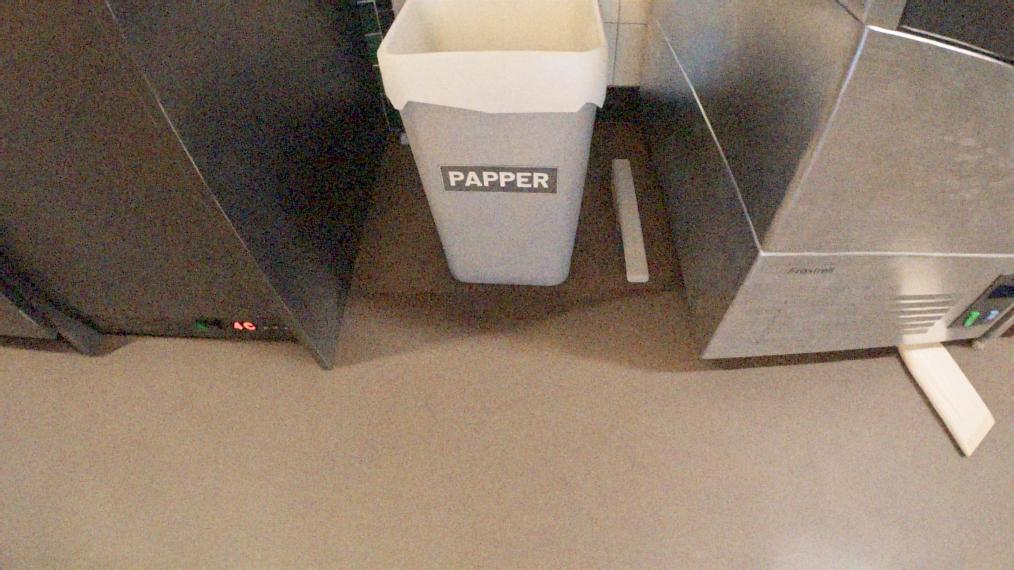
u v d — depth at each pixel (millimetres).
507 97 505
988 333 608
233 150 481
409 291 841
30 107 367
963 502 504
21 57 318
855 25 258
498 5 601
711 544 559
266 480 661
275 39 551
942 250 430
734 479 606
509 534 600
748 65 446
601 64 468
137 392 759
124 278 627
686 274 717
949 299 511
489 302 815
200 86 411
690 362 719
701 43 573
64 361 808
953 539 477
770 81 404
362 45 892
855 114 312
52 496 637
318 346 714
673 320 765
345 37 798
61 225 527
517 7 601
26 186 463
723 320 571
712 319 607
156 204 496
